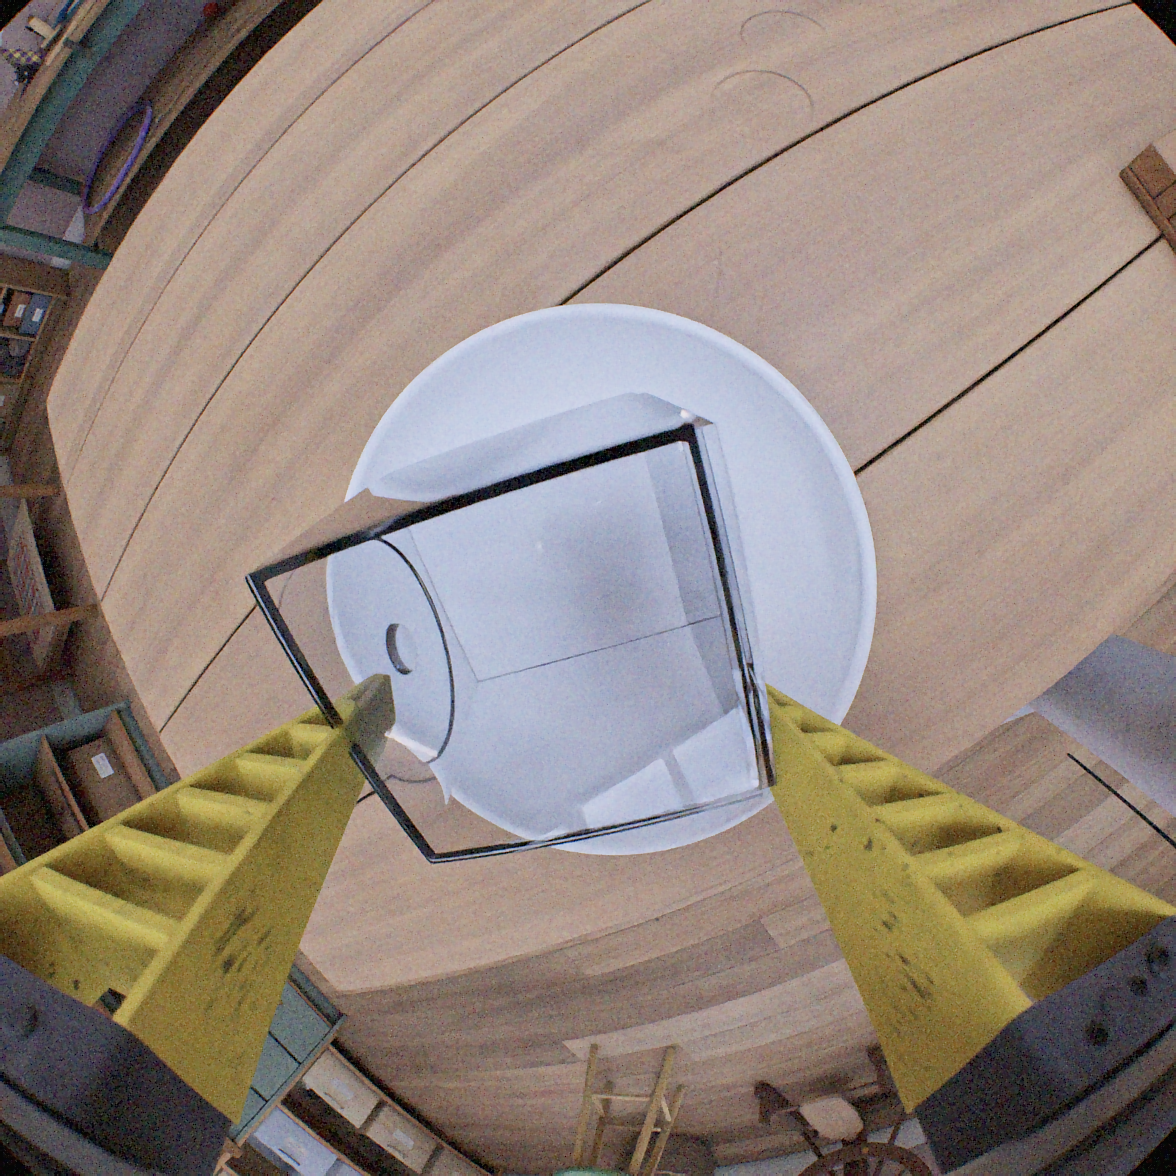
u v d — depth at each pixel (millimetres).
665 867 295
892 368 225
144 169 1338
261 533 346
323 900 391
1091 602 207
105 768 1515
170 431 367
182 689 404
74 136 1037
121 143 1081
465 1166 1491
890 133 198
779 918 1041
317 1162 1102
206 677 389
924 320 216
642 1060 1217
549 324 207
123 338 382
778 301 236
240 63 1143
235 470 347
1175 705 257
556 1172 815
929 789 75
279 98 299
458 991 1355
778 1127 1137
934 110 186
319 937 406
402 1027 1487
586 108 242
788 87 209
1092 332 185
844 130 206
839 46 192
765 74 210
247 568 355
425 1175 1347
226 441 347
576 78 240
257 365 330
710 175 233
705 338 187
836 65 196
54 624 1453
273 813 64
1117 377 184
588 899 313
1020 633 223
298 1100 1466
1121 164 148
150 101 1020
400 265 288
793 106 211
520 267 269
